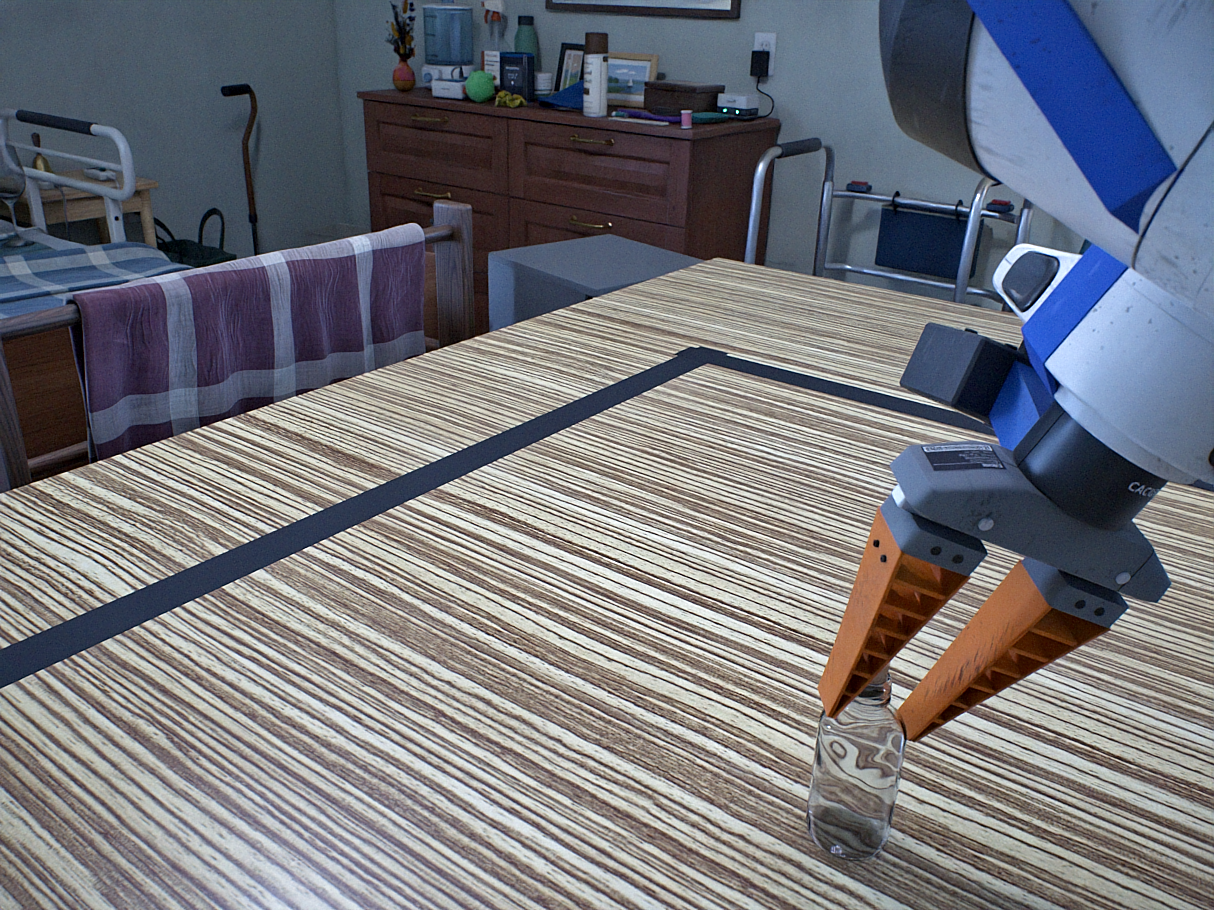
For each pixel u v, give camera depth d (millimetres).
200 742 548
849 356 1173
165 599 672
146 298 1113
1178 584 730
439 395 1022
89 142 3403
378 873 471
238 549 734
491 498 820
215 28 3641
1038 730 578
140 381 1140
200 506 792
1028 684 617
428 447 906
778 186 3089
